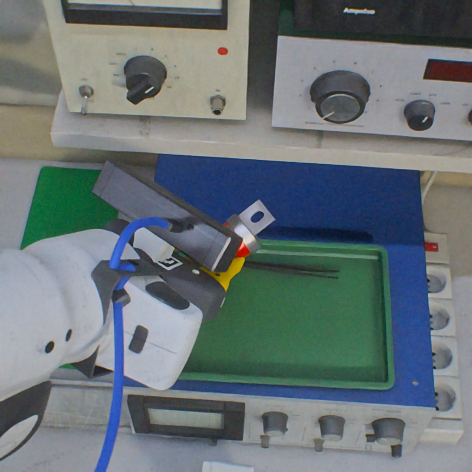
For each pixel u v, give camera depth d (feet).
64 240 1.787
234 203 3.217
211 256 1.924
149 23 1.927
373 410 2.777
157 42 2.006
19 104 3.728
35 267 1.628
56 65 3.501
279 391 2.774
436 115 2.129
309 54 1.986
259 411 2.855
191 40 1.995
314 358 2.831
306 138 2.249
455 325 3.478
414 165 2.257
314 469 3.121
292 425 2.947
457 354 3.247
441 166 2.252
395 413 2.786
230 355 2.833
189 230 1.950
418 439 2.981
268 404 2.796
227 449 3.161
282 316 2.922
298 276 3.017
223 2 1.863
